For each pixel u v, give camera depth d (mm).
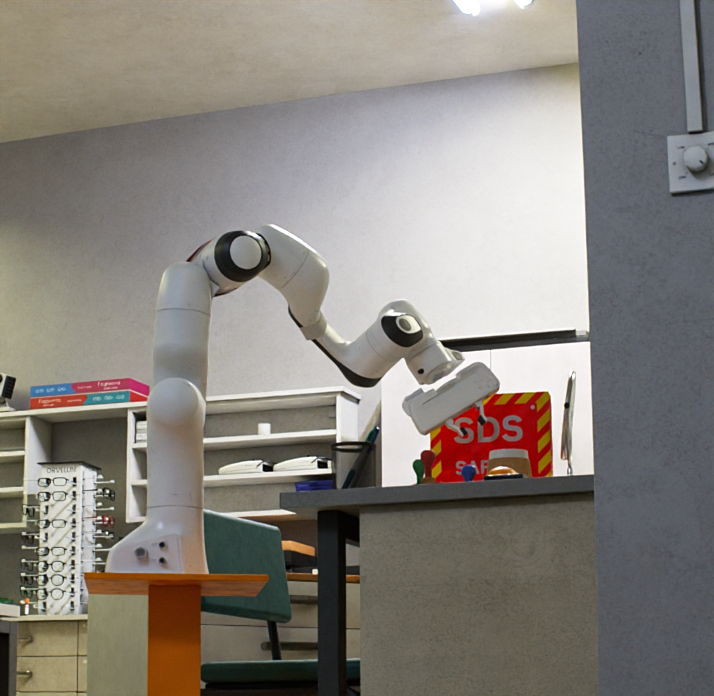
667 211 2541
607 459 2498
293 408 7636
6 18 7005
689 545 2433
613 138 2592
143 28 7135
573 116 7482
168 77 7667
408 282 7585
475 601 2977
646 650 2424
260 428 7522
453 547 3009
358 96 7847
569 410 3675
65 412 7800
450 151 7642
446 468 3852
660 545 2447
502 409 3853
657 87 2584
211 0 6875
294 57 7462
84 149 8282
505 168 7540
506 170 7536
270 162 7930
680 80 2574
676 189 2534
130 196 8143
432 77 7696
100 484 7893
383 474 7006
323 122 7880
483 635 2960
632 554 2458
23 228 8309
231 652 4736
